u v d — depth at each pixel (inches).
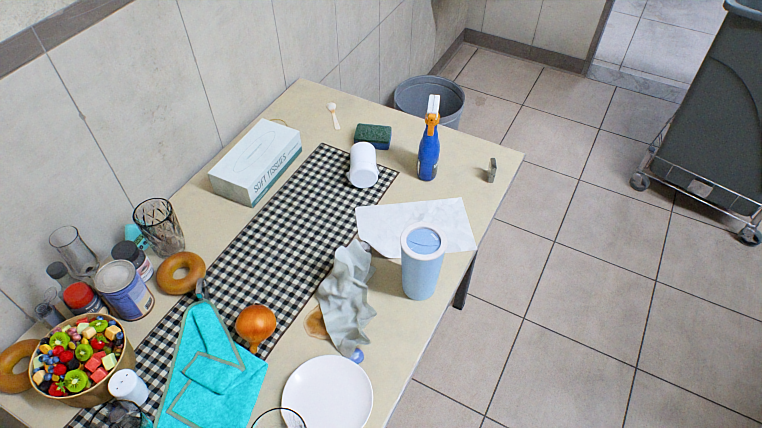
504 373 68.96
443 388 67.65
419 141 55.03
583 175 92.87
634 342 71.86
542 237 83.78
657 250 82.09
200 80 48.44
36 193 37.71
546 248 82.35
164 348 39.69
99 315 38.36
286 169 52.19
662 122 102.37
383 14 77.86
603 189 90.65
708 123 75.43
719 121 74.17
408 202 49.33
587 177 92.55
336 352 39.51
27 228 38.10
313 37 63.00
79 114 38.46
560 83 110.70
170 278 42.43
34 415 36.44
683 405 66.21
